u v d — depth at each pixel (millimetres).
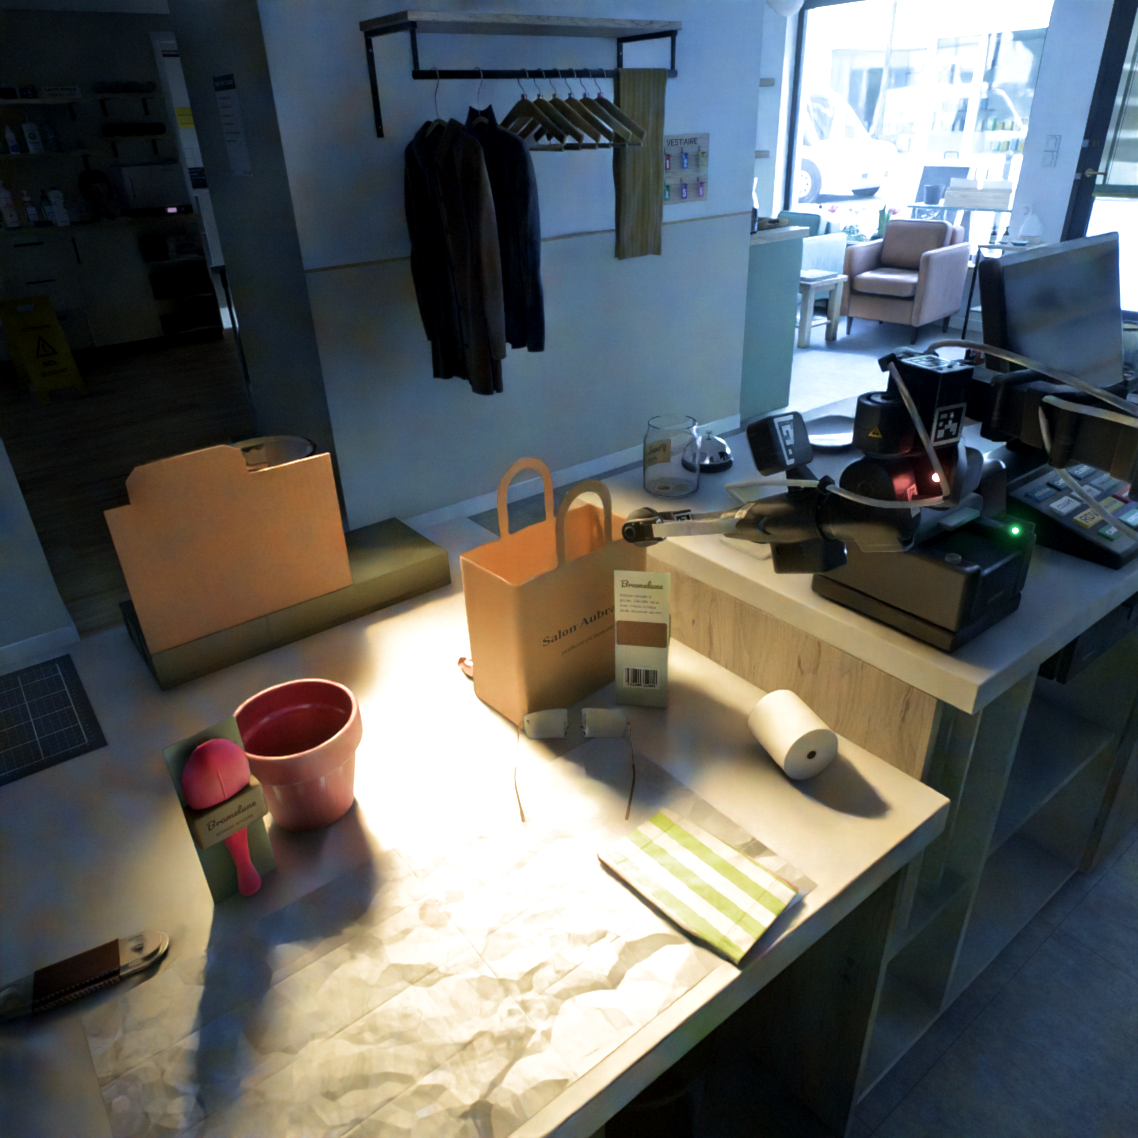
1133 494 534
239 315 3402
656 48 3246
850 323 5998
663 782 980
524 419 3489
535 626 1017
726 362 4121
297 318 2911
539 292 2691
